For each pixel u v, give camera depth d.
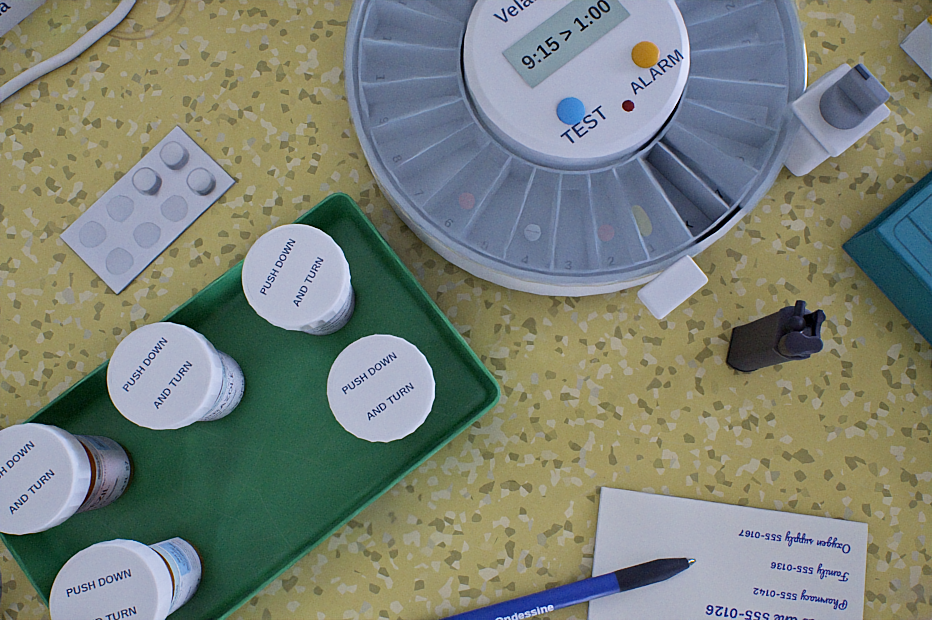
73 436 0.310
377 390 0.300
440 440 0.349
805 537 0.358
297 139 0.390
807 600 0.354
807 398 0.370
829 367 0.372
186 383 0.300
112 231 0.383
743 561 0.357
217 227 0.384
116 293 0.378
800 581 0.355
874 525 0.361
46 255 0.382
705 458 0.366
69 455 0.297
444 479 0.365
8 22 0.397
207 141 0.390
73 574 0.290
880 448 0.366
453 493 0.364
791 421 0.368
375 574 0.359
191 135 0.391
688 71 0.360
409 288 0.369
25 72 0.391
